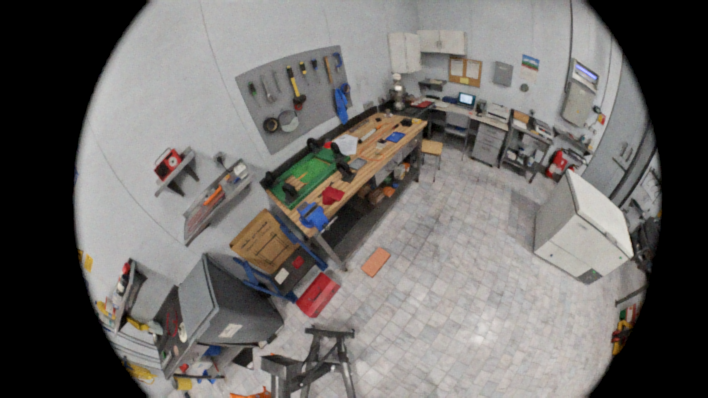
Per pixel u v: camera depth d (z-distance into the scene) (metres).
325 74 1.167
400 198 2.118
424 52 2.099
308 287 1.364
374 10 1.067
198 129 0.614
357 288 1.453
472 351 0.838
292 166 1.311
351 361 0.980
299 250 1.567
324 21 0.849
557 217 0.932
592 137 0.759
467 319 1.057
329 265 1.651
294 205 1.018
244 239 1.100
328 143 1.494
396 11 1.252
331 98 1.347
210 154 0.751
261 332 0.974
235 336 0.718
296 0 0.564
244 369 0.806
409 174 2.071
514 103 1.697
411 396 0.676
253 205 1.183
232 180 0.835
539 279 1.019
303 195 1.049
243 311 0.796
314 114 1.295
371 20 1.136
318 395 0.728
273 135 1.089
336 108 1.447
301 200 1.054
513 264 1.248
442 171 2.340
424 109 1.909
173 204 0.593
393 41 1.428
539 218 1.335
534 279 1.047
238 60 0.602
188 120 0.529
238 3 0.306
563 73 0.696
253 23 0.499
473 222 1.699
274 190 1.129
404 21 1.446
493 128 1.809
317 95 1.222
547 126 1.327
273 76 0.853
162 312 0.426
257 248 1.235
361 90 1.591
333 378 0.864
